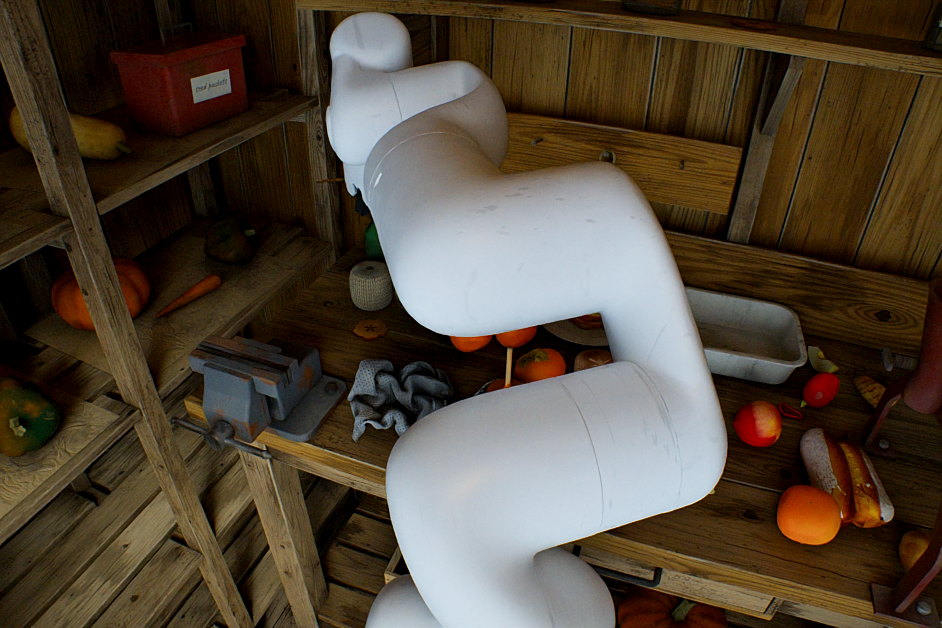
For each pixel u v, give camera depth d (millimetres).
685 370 292
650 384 295
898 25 816
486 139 433
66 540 1070
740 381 946
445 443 275
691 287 1071
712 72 954
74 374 918
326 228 1284
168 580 1018
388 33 529
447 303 297
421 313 306
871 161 929
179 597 1331
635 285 307
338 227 1302
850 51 671
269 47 1217
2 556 1031
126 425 840
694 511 735
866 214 976
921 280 933
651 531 711
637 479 278
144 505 1163
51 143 635
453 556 255
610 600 326
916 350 988
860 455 755
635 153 999
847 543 686
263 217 1473
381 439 835
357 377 858
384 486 889
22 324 1091
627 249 302
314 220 1420
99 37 1106
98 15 1091
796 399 910
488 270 291
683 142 960
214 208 1408
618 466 276
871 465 741
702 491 293
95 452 791
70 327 1022
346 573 1350
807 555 674
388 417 821
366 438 836
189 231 1337
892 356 608
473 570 255
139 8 1175
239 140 945
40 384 893
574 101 1065
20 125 802
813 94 912
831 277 982
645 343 309
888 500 688
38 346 974
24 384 757
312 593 1215
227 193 1474
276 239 1308
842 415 878
